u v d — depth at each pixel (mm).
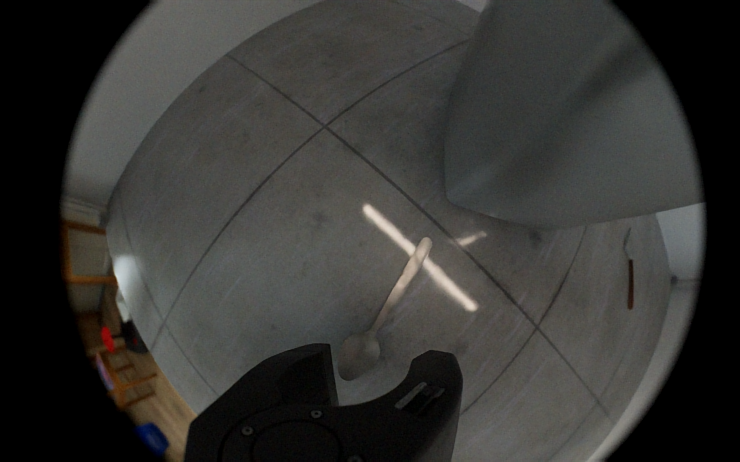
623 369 204
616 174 72
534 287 229
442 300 222
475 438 187
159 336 183
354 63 273
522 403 199
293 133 246
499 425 191
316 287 218
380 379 203
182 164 232
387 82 268
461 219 238
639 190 69
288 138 245
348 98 259
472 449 182
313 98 257
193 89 259
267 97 256
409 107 261
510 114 99
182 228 216
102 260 736
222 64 271
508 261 233
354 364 197
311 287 217
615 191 86
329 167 240
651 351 210
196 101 253
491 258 233
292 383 75
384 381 203
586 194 108
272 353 200
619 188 80
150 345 176
